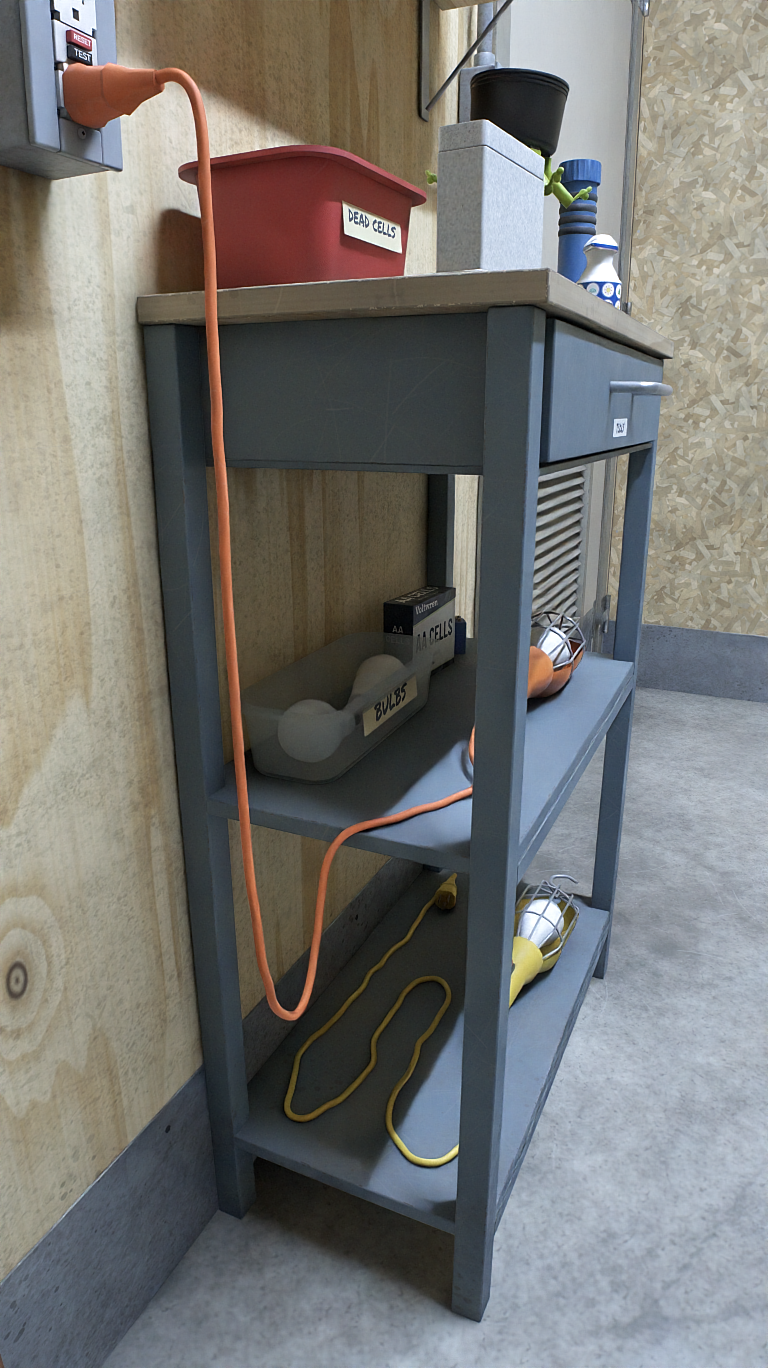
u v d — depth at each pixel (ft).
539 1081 3.003
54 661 1.938
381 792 2.421
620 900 4.838
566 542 6.773
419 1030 3.261
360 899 3.733
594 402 2.199
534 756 2.670
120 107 1.496
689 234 7.236
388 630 3.296
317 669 2.903
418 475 3.730
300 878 3.199
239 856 2.782
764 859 5.265
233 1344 2.473
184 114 2.071
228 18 2.165
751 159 6.877
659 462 7.882
